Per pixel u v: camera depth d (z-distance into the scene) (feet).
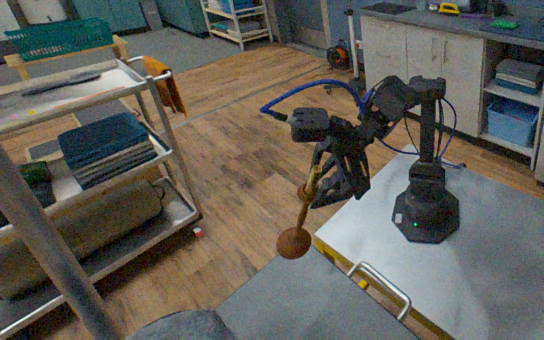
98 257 4.200
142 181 4.686
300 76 10.498
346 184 1.396
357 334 1.746
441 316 2.227
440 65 6.757
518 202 3.169
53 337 3.717
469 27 6.098
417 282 2.444
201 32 14.094
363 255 2.650
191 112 8.392
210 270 4.456
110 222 4.219
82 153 3.766
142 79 3.974
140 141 4.185
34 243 1.212
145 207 4.501
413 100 1.657
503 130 6.559
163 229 4.597
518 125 6.287
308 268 2.090
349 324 1.790
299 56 12.204
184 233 5.006
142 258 4.621
